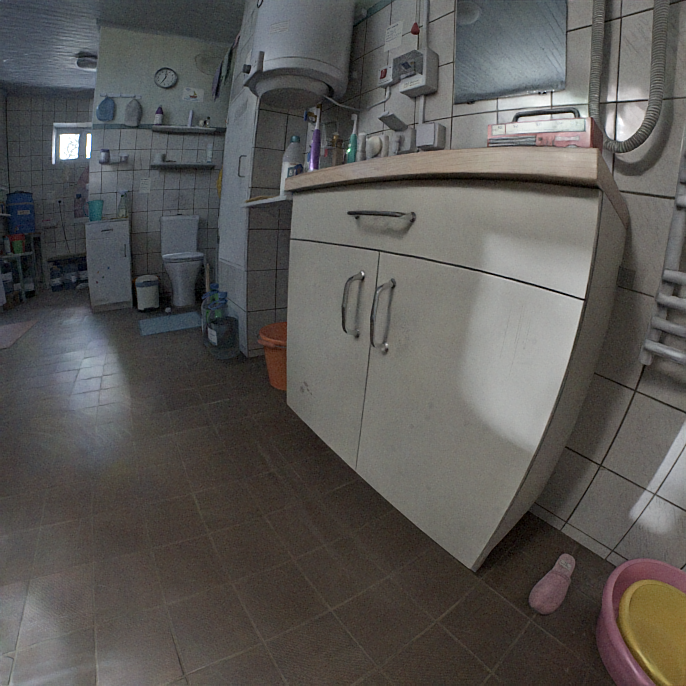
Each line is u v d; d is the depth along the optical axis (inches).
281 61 31.75
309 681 13.70
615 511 20.80
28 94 85.15
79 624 13.40
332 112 47.31
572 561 21.36
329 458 38.35
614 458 21.26
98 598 15.71
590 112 16.57
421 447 23.62
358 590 21.36
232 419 44.00
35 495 22.43
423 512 24.15
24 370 46.19
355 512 30.21
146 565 19.97
